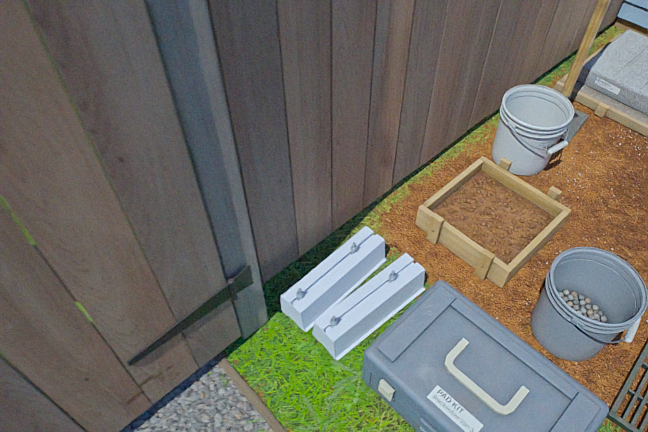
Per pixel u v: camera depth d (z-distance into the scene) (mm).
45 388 1001
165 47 773
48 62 656
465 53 1639
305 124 1270
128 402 1231
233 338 1418
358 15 1177
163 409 1373
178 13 756
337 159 1465
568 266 1453
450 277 1633
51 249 824
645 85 2059
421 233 1744
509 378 1246
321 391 1401
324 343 1458
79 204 813
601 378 1421
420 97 1598
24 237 777
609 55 2189
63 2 627
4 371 901
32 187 739
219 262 1166
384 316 1524
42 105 682
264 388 1410
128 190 864
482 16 1580
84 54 682
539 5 1815
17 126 675
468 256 1636
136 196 884
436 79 1603
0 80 629
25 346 903
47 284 859
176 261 1058
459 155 1979
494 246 1648
